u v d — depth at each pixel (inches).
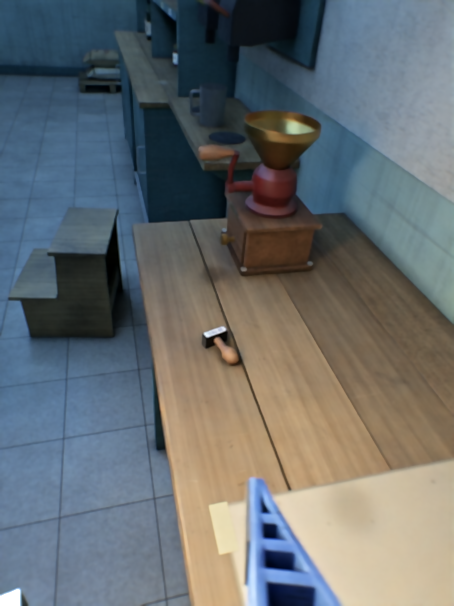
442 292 36.43
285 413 27.31
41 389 72.36
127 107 136.77
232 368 30.02
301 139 33.21
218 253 41.55
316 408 27.78
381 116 42.25
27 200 124.46
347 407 28.01
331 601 3.98
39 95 208.60
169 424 26.12
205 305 35.24
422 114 36.88
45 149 155.72
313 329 33.80
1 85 217.32
